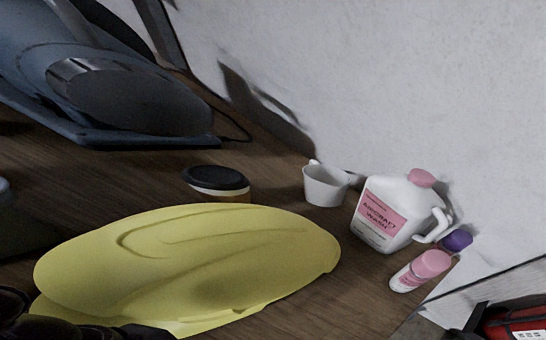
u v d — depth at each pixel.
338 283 0.388
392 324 0.398
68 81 0.233
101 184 0.291
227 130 0.454
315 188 0.412
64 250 0.170
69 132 0.285
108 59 0.249
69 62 0.232
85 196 0.275
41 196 0.255
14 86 0.278
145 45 0.335
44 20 0.231
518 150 0.372
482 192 0.464
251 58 0.421
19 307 0.097
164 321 0.236
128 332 0.149
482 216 0.516
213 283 0.213
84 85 0.239
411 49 0.319
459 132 0.384
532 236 0.507
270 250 0.245
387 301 0.421
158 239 0.191
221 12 0.375
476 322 0.654
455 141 0.399
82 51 0.237
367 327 0.370
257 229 0.241
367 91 0.390
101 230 0.182
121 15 0.454
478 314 0.695
